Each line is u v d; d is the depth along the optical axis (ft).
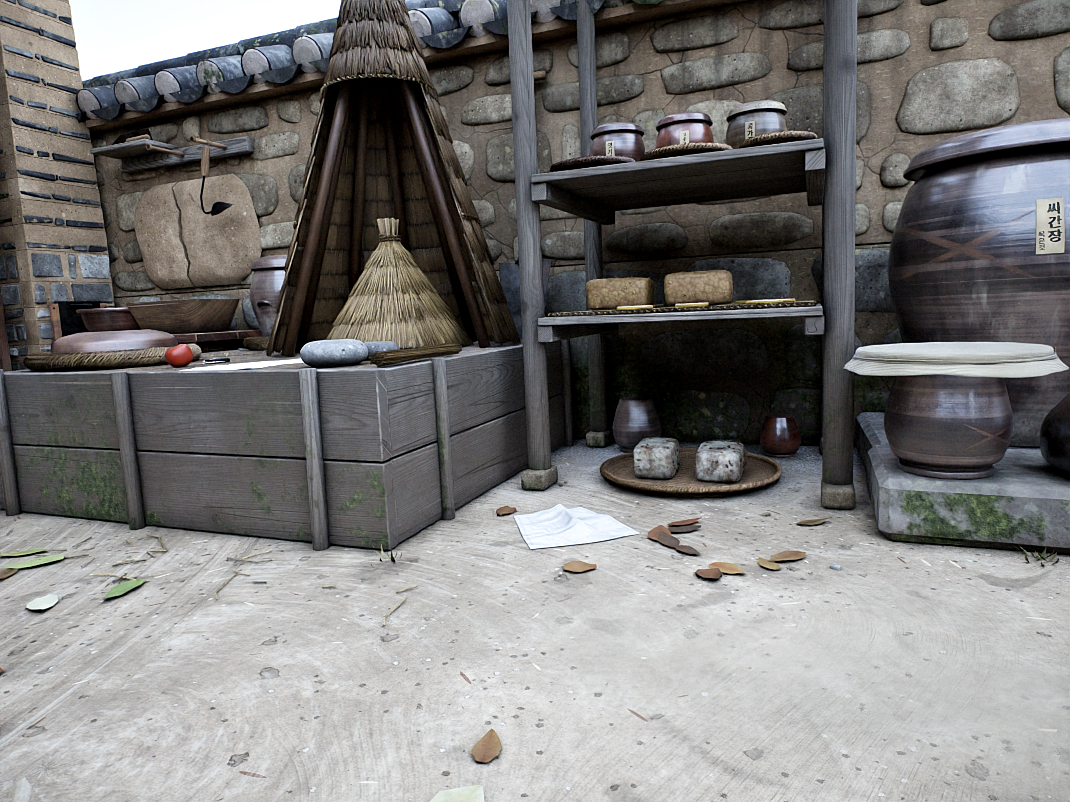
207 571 4.364
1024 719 2.491
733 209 7.234
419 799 2.225
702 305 5.721
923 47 6.422
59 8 9.911
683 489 5.395
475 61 8.097
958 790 2.154
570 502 5.530
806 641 3.127
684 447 7.421
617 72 7.500
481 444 5.823
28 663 3.260
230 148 9.409
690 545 4.428
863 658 2.959
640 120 7.423
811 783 2.215
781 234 7.037
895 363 4.123
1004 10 6.158
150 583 4.205
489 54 8.021
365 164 7.310
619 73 7.493
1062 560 3.911
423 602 3.743
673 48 7.204
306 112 9.071
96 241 10.357
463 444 5.524
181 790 2.320
